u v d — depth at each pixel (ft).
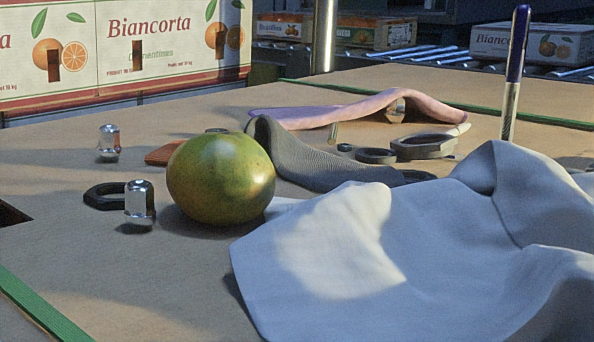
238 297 1.265
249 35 4.820
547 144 2.186
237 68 4.824
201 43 4.589
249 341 1.118
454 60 7.086
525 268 1.191
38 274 1.389
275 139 1.973
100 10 4.093
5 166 2.152
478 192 1.480
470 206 1.437
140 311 1.227
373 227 1.340
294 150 2.053
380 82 3.349
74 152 2.286
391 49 7.903
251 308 1.194
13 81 3.874
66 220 1.678
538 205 1.356
